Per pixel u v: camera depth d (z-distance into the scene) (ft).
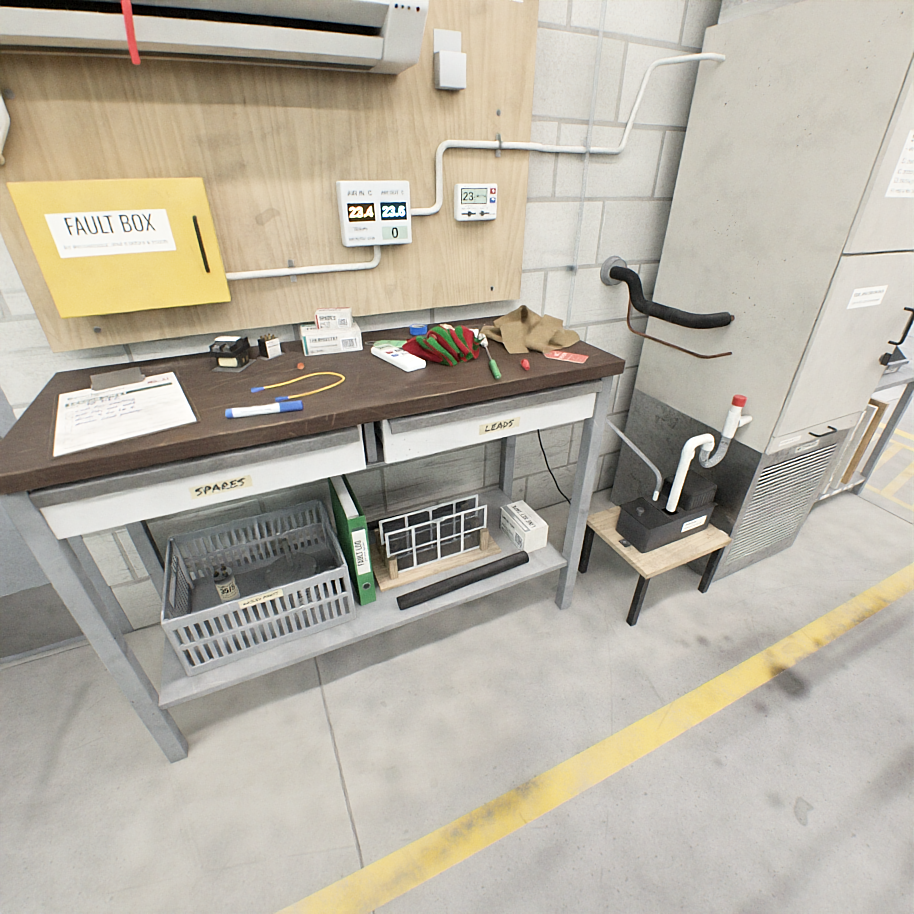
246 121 3.106
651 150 4.692
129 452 2.401
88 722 3.987
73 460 2.313
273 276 3.582
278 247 3.554
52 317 3.164
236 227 3.376
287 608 3.707
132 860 3.154
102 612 2.881
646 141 4.621
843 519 6.435
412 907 2.970
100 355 3.554
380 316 4.348
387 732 3.958
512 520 4.853
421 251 4.028
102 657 2.979
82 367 3.540
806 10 3.335
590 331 5.486
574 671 4.457
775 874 3.092
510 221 4.233
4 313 3.187
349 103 3.300
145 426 2.599
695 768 3.696
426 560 4.694
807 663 4.502
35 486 2.285
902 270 3.919
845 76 3.225
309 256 3.676
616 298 5.417
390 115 3.442
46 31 2.255
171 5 2.390
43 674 4.373
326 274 3.794
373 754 3.802
